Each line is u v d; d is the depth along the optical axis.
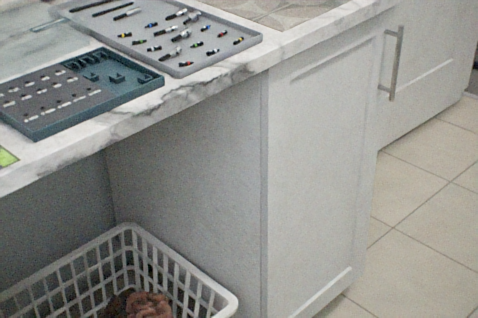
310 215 1.458
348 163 1.489
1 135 0.887
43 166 0.851
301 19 1.186
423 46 2.344
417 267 1.922
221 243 1.491
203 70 1.033
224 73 1.027
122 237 1.691
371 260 1.949
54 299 1.812
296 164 1.336
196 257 1.604
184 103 0.989
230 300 1.469
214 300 1.626
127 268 1.734
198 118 1.352
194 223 1.544
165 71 1.023
